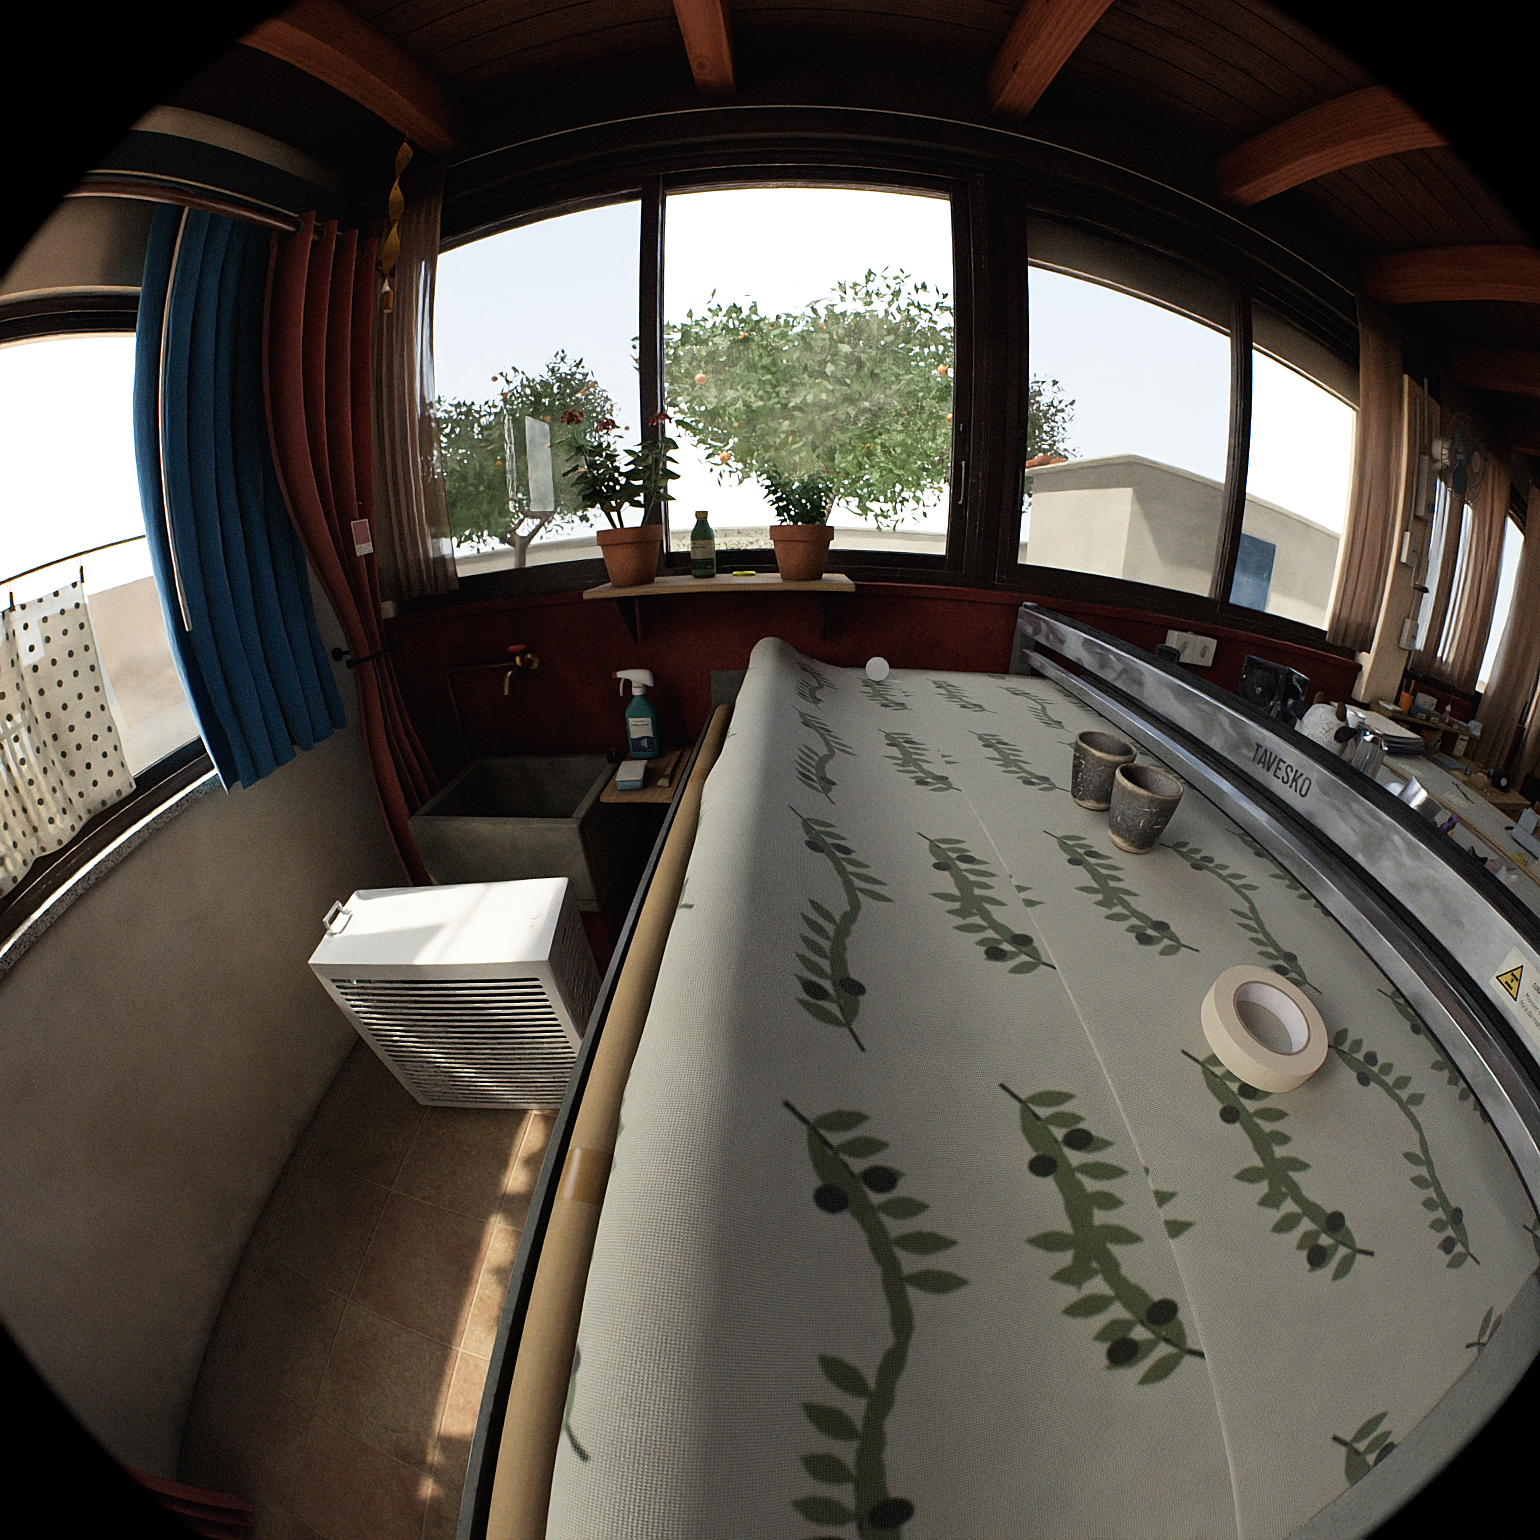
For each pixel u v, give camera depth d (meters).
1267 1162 0.205
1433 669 1.052
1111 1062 0.306
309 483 0.681
